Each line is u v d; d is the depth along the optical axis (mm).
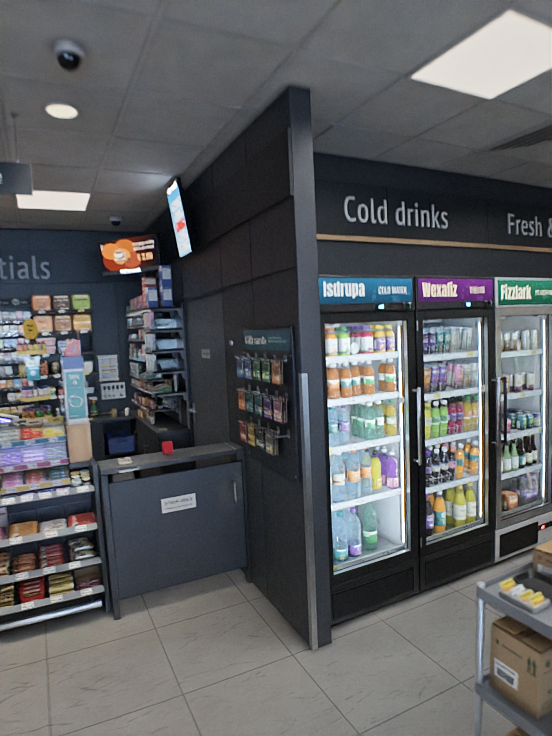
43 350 3079
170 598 3110
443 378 3041
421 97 2489
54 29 1760
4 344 4672
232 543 3204
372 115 2698
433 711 2062
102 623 2850
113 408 5526
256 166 2660
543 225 4310
